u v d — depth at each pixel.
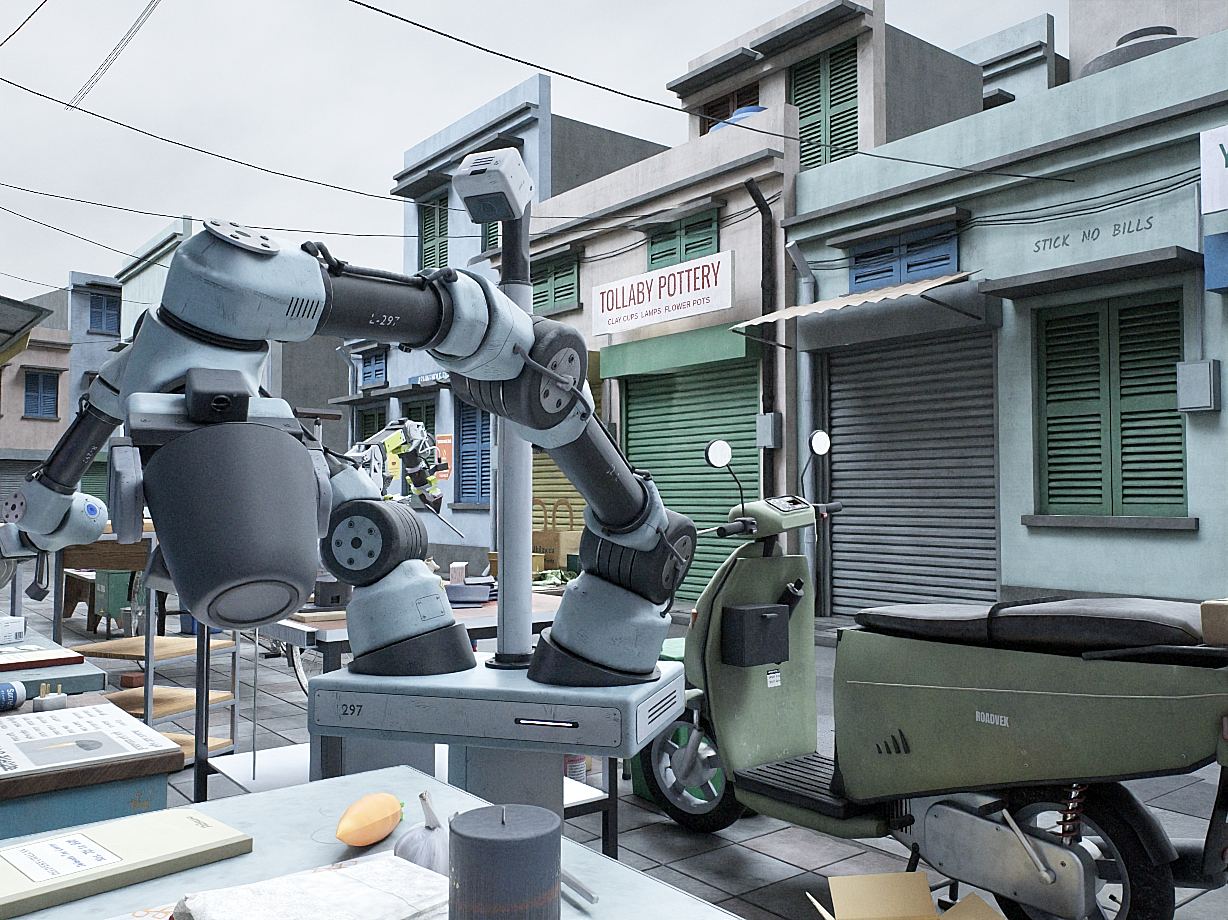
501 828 0.675
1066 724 2.110
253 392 0.669
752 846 3.138
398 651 1.432
